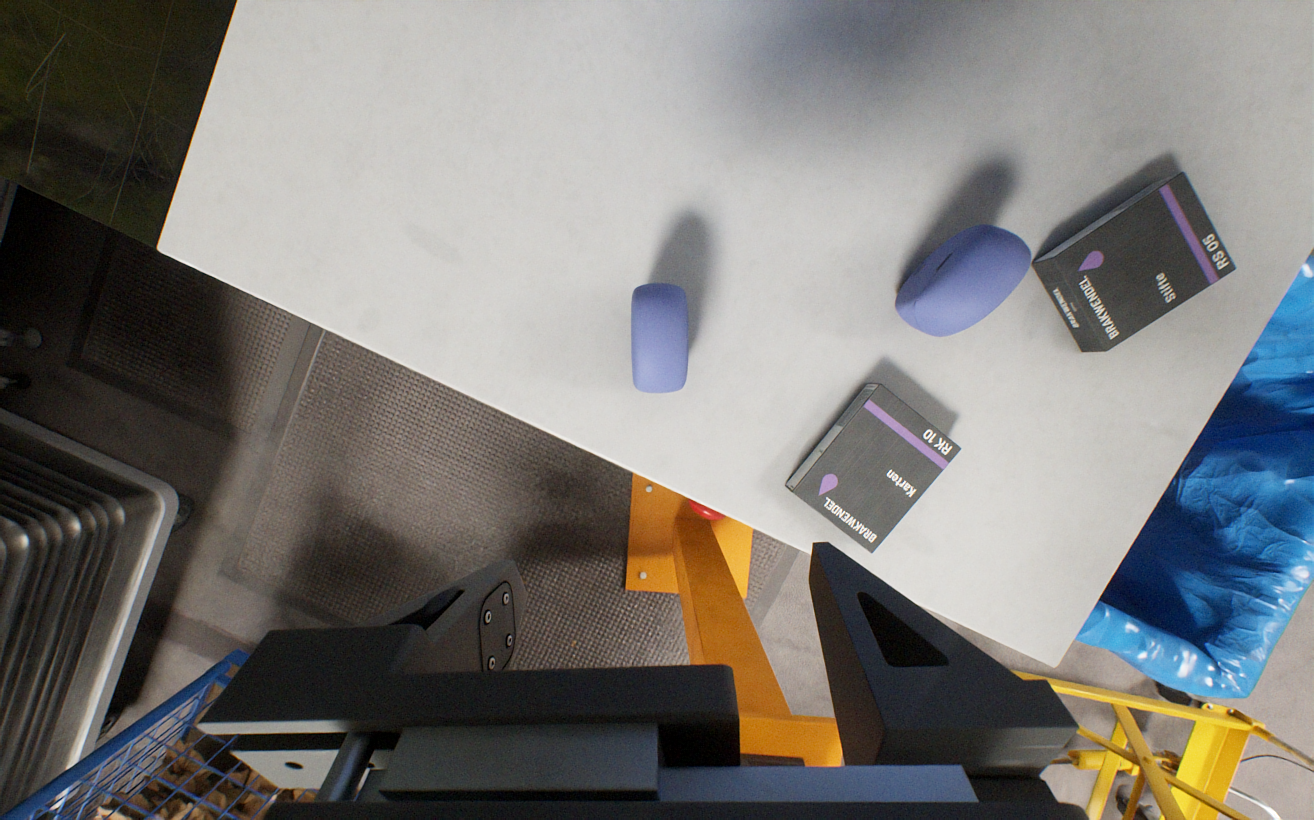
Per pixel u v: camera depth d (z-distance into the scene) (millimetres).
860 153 276
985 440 294
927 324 253
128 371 1317
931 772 62
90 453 1161
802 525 302
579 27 272
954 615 307
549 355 293
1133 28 266
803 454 297
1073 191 276
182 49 277
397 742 76
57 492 1016
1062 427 292
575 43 273
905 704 84
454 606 103
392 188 284
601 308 289
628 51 273
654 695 68
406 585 1372
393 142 281
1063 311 280
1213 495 635
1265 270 279
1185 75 268
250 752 79
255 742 79
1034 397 290
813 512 301
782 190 279
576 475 1326
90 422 1344
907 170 277
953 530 301
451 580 1366
